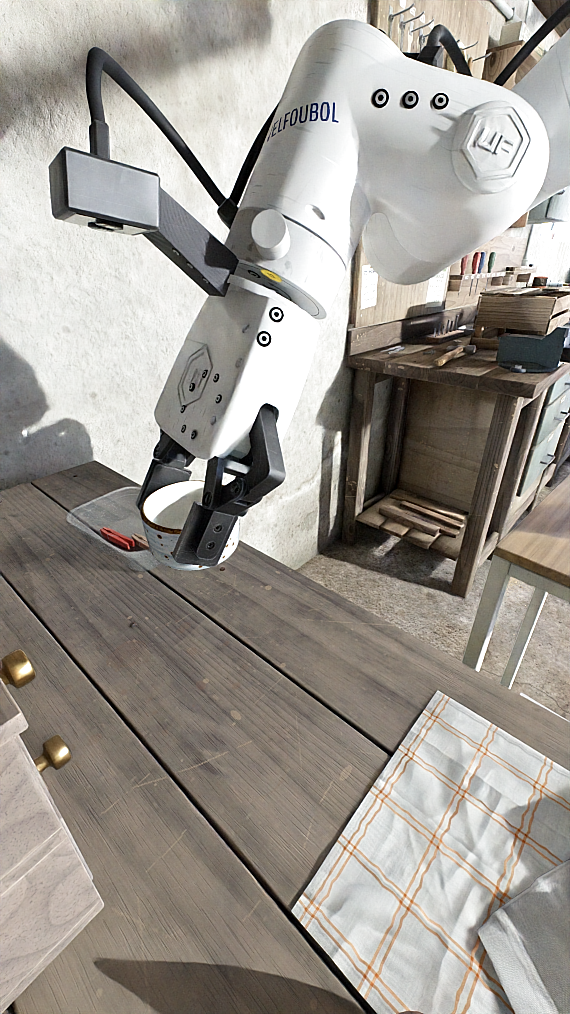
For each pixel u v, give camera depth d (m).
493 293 1.634
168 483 0.327
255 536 1.608
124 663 0.475
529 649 1.512
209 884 0.306
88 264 0.883
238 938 0.282
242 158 1.062
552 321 1.576
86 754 0.388
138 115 0.861
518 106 0.216
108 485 0.849
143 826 0.338
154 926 0.287
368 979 0.265
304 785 0.364
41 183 0.781
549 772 0.369
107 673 0.464
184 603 0.557
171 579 0.598
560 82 0.281
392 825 0.337
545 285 2.825
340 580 1.844
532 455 1.727
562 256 3.383
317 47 0.223
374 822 0.339
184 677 0.458
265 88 1.046
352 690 0.442
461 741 0.394
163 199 0.210
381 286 1.624
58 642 0.512
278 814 0.345
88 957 0.275
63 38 0.738
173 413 0.280
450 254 0.265
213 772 0.373
